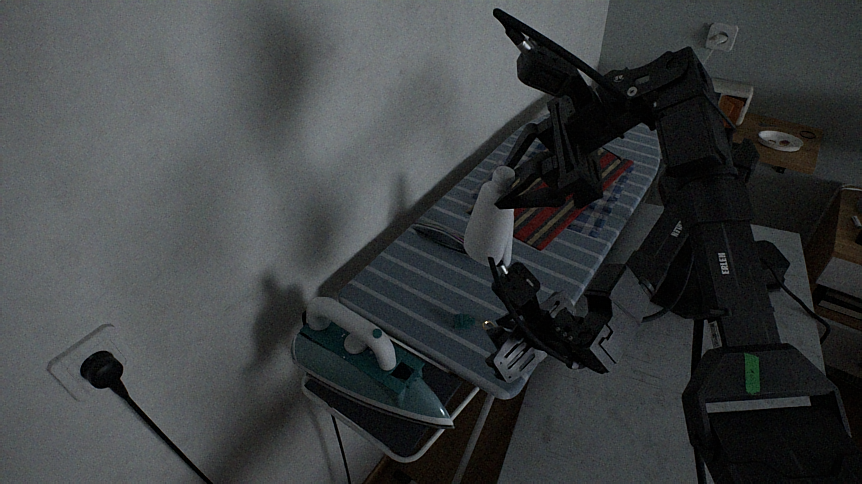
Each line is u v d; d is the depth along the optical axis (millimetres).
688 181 399
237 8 611
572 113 460
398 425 733
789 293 950
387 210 1049
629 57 1804
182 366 740
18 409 561
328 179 862
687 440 768
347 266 1001
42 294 540
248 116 681
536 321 626
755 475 305
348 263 1000
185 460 765
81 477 661
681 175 402
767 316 362
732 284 370
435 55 992
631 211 1064
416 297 901
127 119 550
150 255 633
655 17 1677
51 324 559
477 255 610
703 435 338
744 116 1573
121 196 575
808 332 908
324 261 934
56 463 624
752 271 373
